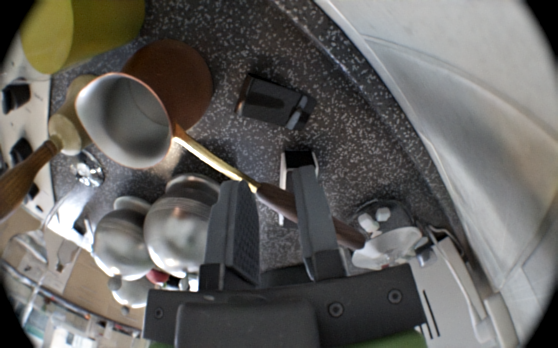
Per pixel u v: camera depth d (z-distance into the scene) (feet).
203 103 0.519
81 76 0.459
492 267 0.499
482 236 0.445
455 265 1.063
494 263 0.428
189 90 0.446
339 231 0.471
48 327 3.591
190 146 0.426
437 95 0.199
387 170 0.813
